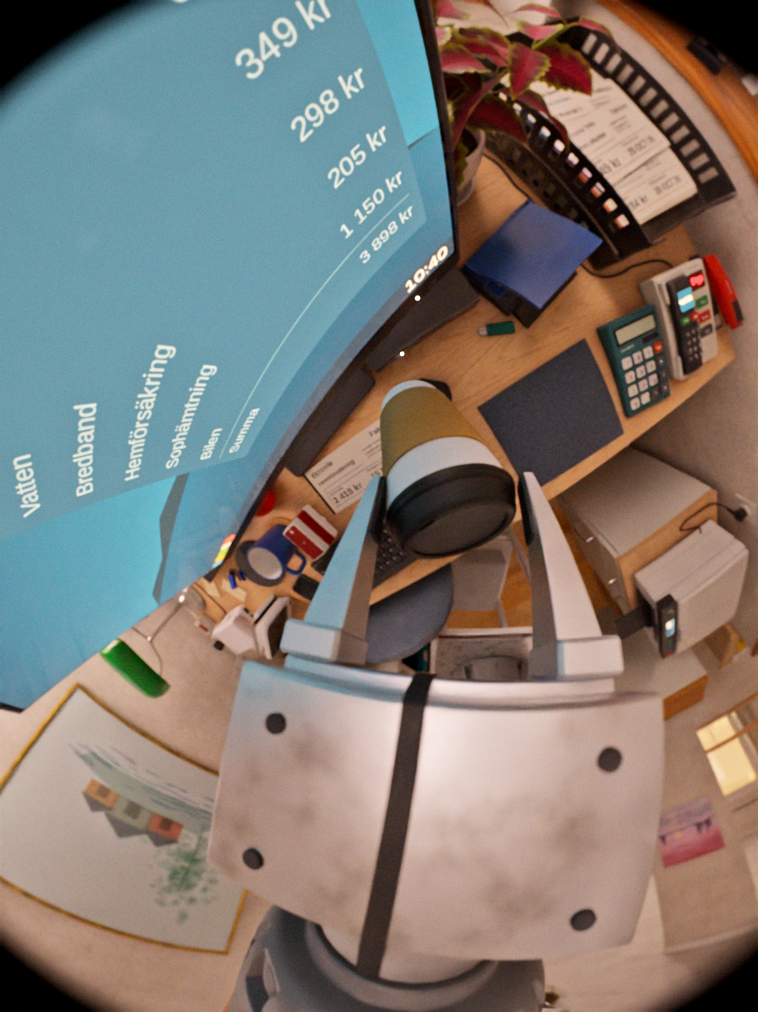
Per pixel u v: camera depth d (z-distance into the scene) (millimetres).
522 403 361
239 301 96
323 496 494
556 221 176
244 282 88
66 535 93
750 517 346
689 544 510
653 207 111
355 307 168
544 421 367
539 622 81
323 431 420
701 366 223
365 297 165
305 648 76
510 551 1092
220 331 102
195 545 277
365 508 114
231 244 66
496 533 128
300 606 672
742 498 361
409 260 153
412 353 353
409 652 580
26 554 69
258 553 509
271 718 51
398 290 184
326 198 71
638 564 612
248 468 256
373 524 111
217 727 658
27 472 55
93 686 431
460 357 346
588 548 996
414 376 370
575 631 63
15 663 76
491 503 98
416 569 551
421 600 643
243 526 386
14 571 64
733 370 243
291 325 139
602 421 345
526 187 187
